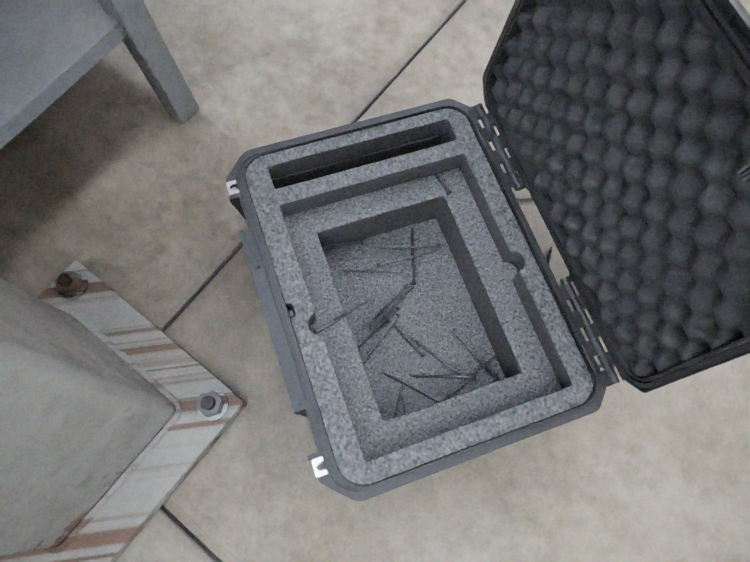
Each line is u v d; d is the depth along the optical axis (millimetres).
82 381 580
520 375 759
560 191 750
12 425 528
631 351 713
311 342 718
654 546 773
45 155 992
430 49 1040
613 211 670
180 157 983
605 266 702
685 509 786
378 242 890
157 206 955
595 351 739
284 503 803
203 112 1011
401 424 726
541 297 761
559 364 741
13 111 753
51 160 988
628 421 825
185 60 1047
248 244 758
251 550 785
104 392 625
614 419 826
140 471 801
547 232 921
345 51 1044
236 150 985
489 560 773
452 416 734
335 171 874
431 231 903
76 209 957
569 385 728
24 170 983
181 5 1088
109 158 987
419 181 852
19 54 781
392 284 867
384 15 1067
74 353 625
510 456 814
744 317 544
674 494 793
